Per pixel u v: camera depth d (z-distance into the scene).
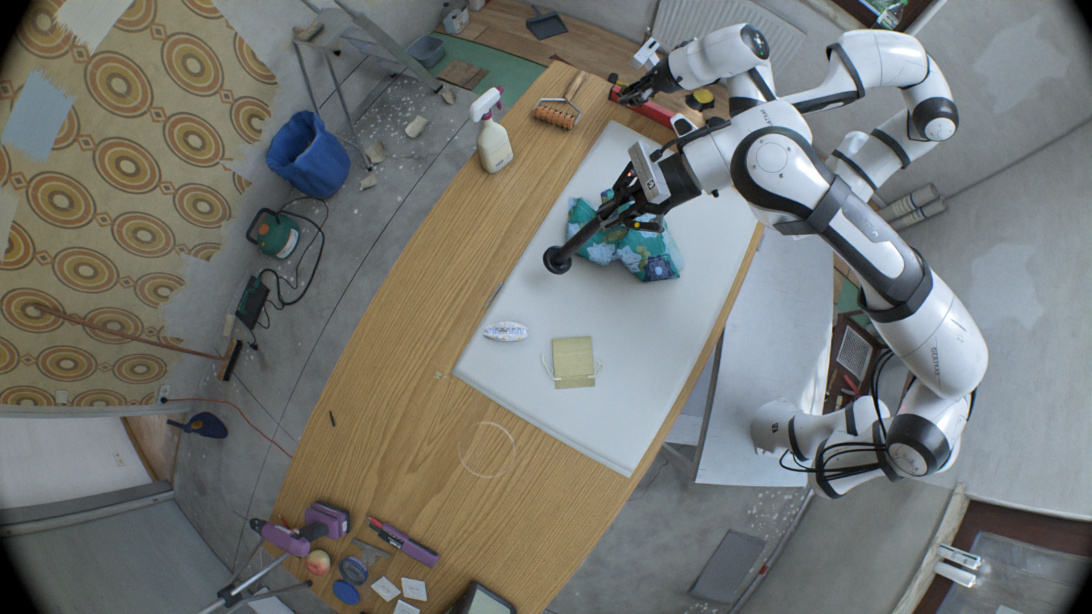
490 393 0.827
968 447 0.662
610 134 0.947
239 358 1.572
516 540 0.764
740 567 1.377
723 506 1.464
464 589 0.734
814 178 0.272
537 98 0.970
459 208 0.907
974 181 0.963
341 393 0.822
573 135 0.946
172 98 0.718
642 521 1.459
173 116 0.771
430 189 1.733
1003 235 0.733
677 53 0.511
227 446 1.475
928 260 1.319
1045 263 0.438
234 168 1.260
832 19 0.992
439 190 1.731
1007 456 0.439
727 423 0.862
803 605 0.994
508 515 0.776
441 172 1.749
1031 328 0.491
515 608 0.709
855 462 0.445
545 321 0.857
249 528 1.385
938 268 1.216
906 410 0.286
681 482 1.492
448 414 0.818
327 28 1.044
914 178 1.352
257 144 1.323
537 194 0.913
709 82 0.522
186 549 1.117
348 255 1.673
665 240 0.875
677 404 0.824
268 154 1.335
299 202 1.731
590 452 0.804
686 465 0.921
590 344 0.842
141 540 0.817
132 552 0.678
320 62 1.375
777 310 0.915
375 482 0.784
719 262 0.884
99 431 1.055
